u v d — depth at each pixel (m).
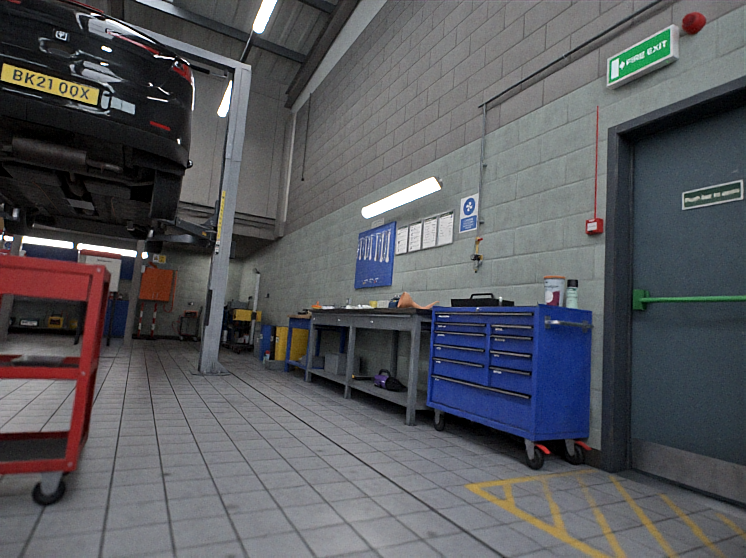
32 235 10.258
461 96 4.197
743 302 2.169
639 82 2.625
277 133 9.622
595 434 2.603
